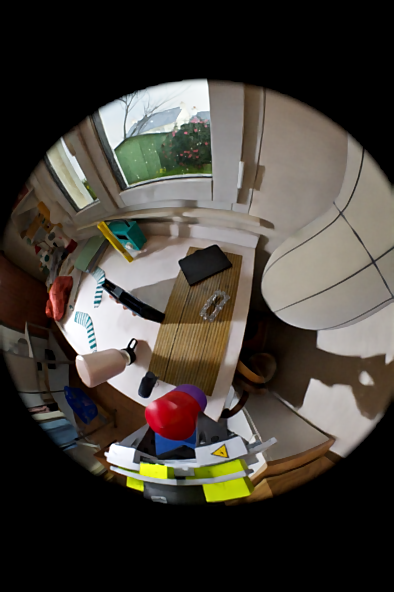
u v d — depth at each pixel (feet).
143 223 1.327
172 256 1.325
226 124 0.229
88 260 1.265
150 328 1.056
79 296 1.237
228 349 0.966
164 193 0.870
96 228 1.510
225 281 1.174
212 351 0.960
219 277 1.192
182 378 0.884
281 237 1.092
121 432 2.083
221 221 1.158
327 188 0.387
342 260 0.299
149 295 1.173
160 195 0.894
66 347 3.481
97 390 2.859
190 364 0.928
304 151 0.235
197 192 0.833
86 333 1.039
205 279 1.192
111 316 1.110
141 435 0.212
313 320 0.617
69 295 1.266
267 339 3.165
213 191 0.800
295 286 0.595
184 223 1.247
